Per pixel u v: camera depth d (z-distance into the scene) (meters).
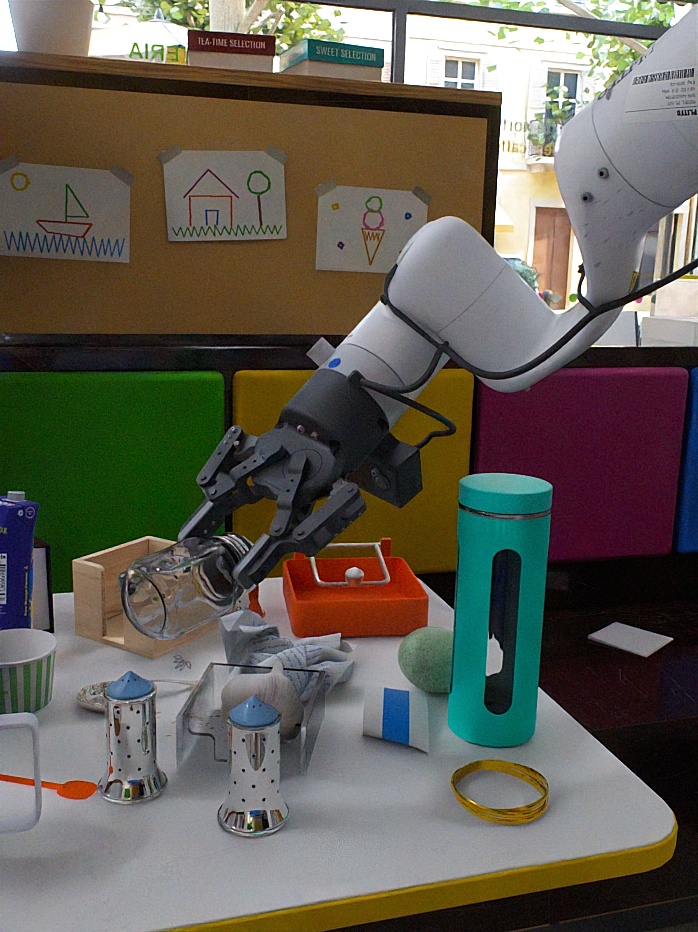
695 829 1.572
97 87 1.536
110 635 0.948
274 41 1.708
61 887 0.577
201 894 0.574
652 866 0.640
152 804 0.668
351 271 1.720
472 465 1.835
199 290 1.649
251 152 1.622
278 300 1.692
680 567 2.029
